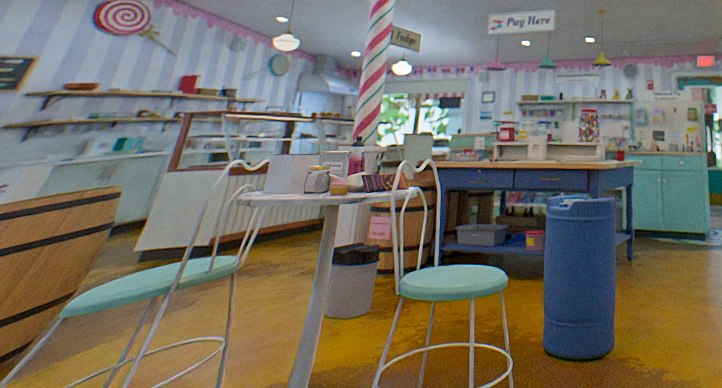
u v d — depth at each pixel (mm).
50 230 3261
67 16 7214
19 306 3216
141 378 2638
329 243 2025
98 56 7408
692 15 7707
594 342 2399
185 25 8301
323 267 1998
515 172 3927
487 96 10263
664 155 5825
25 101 6958
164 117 7835
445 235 4374
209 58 8598
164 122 7990
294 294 3500
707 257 4691
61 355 3206
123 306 3800
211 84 8604
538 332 2732
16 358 3342
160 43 7947
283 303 3324
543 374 2235
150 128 7843
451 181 4036
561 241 2513
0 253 3184
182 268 1999
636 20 8005
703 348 2543
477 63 10507
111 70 7505
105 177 6938
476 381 2175
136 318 3485
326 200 1812
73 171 6730
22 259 3207
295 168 1984
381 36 4599
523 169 3897
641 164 5871
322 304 1978
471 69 10511
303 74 10194
